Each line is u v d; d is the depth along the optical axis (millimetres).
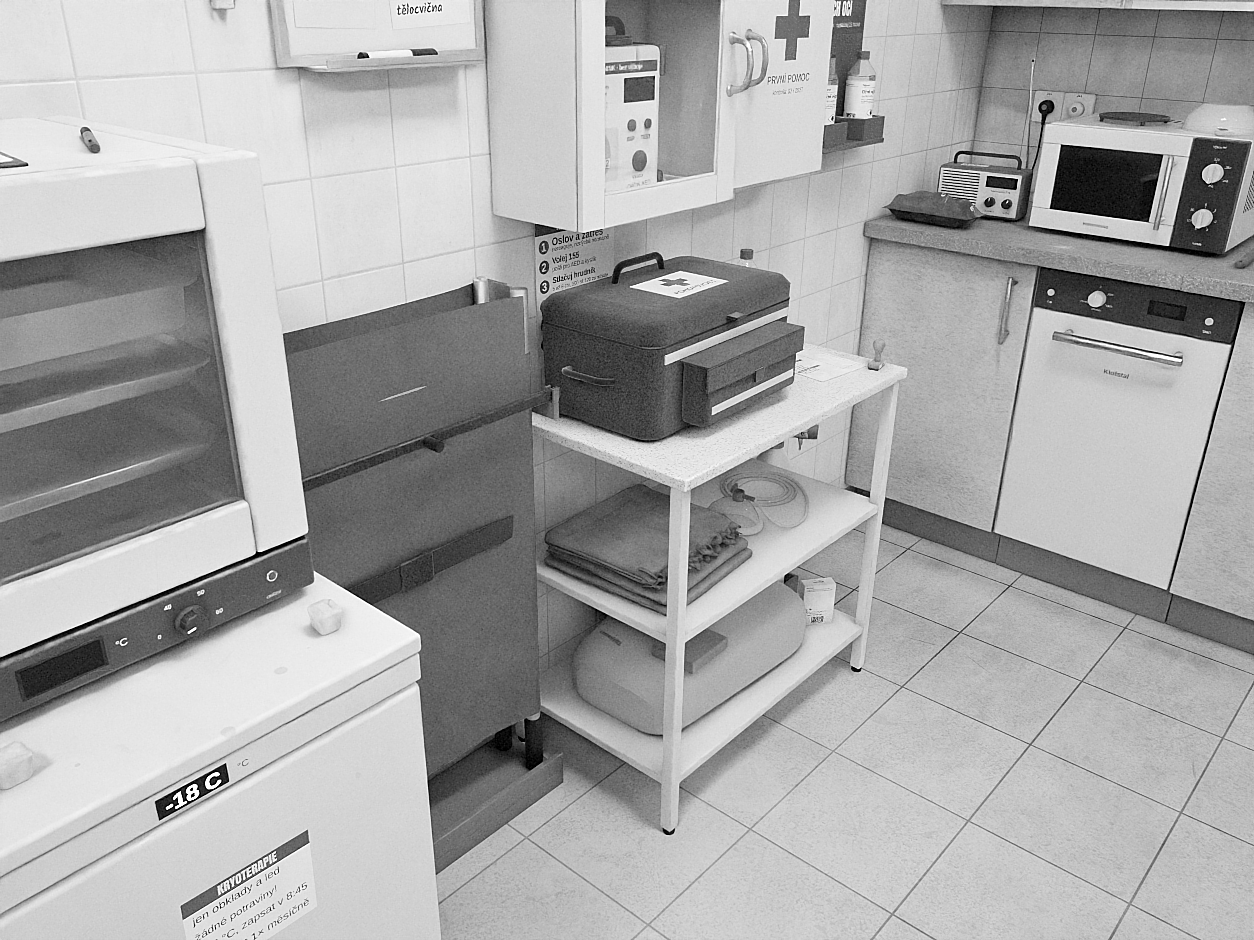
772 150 2082
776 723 2280
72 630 934
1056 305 2521
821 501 2281
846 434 3029
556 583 1966
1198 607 2586
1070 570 2776
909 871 1902
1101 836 1986
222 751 914
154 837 890
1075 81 2868
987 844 1964
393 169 1611
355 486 1559
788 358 1921
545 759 2113
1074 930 1787
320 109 1490
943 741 2231
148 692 967
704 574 1933
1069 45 2850
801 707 2332
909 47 2677
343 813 1051
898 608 2708
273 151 1455
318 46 1446
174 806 894
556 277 1936
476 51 1644
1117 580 2699
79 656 937
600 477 2218
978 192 2772
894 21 2587
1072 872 1904
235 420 995
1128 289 2400
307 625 1071
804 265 2593
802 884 1872
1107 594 2728
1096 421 2546
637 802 2055
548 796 2068
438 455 1666
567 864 1909
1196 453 2416
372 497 1590
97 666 953
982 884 1876
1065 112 2901
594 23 1547
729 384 1785
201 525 994
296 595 1123
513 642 1925
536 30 1589
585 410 1833
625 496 2106
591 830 1986
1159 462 2477
